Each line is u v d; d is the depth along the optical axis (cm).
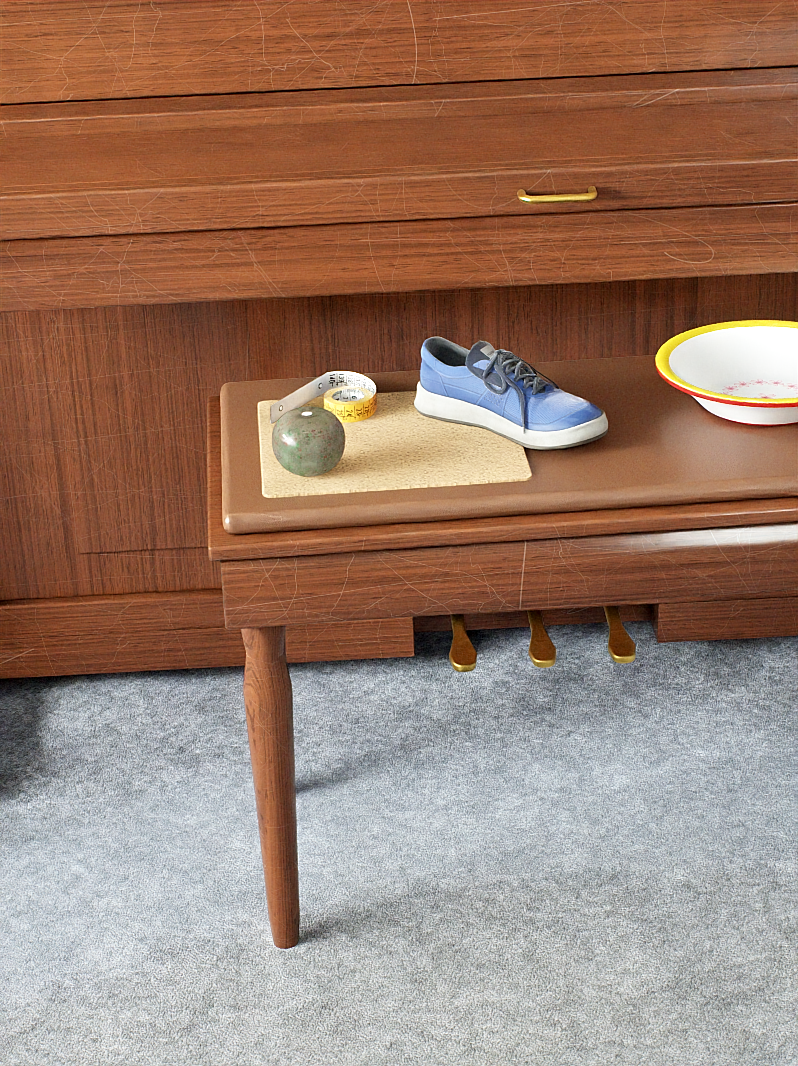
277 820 221.8
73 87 244.1
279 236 225.4
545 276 228.5
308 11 241.6
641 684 274.8
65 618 272.5
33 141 237.4
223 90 245.0
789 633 277.8
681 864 240.2
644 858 241.5
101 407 261.8
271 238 225.4
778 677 275.1
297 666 282.0
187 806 254.1
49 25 241.1
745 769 256.6
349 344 259.8
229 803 254.3
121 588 272.7
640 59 245.5
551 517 208.3
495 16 242.8
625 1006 219.1
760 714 267.4
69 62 242.9
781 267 229.2
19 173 227.2
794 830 245.2
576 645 284.2
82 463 264.8
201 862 244.0
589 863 241.1
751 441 216.7
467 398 220.9
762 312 260.3
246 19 241.7
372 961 227.0
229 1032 217.8
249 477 213.6
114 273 226.3
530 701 272.1
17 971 227.7
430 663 281.4
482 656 282.5
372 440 219.6
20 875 243.0
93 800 255.9
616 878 238.4
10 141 237.7
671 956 225.9
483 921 232.4
